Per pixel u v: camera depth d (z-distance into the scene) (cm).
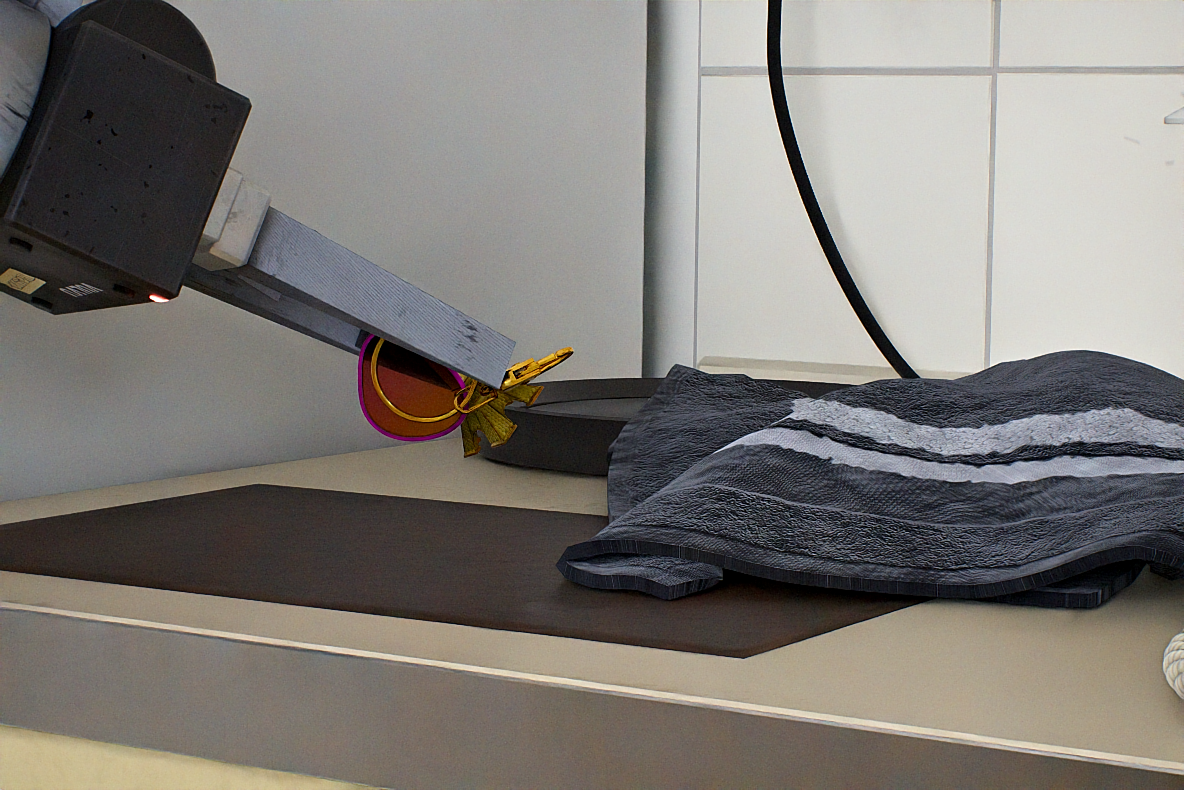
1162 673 69.3
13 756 78.9
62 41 72.6
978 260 127.6
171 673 73.7
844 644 72.5
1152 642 73.4
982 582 77.8
